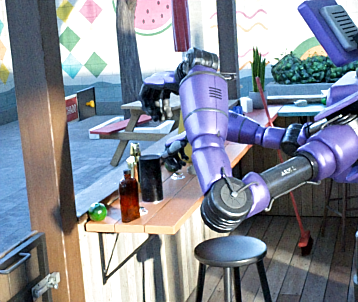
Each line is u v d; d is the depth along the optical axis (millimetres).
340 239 5170
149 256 3628
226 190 1766
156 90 2292
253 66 5388
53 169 2600
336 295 4219
